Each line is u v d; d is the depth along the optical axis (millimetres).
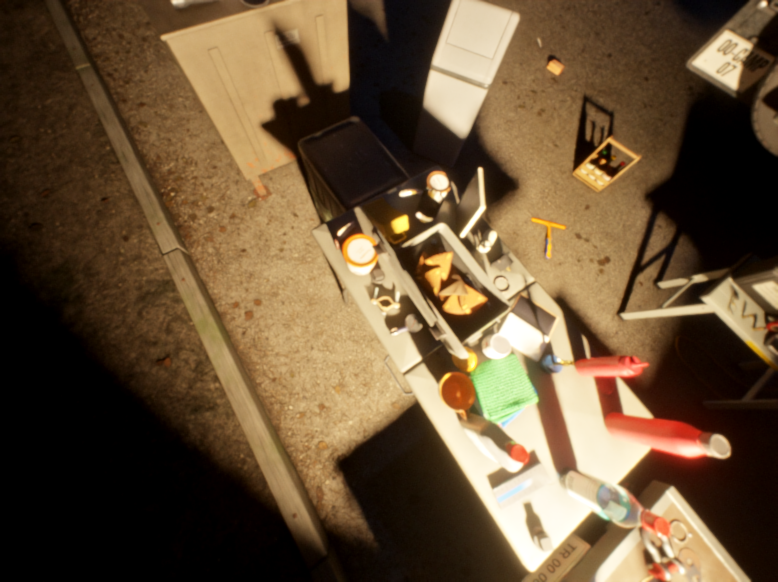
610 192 2072
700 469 1491
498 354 791
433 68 1482
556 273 1820
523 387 810
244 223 1784
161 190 1822
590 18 2798
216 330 1447
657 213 2041
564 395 839
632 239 1950
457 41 1391
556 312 925
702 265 1919
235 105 1265
